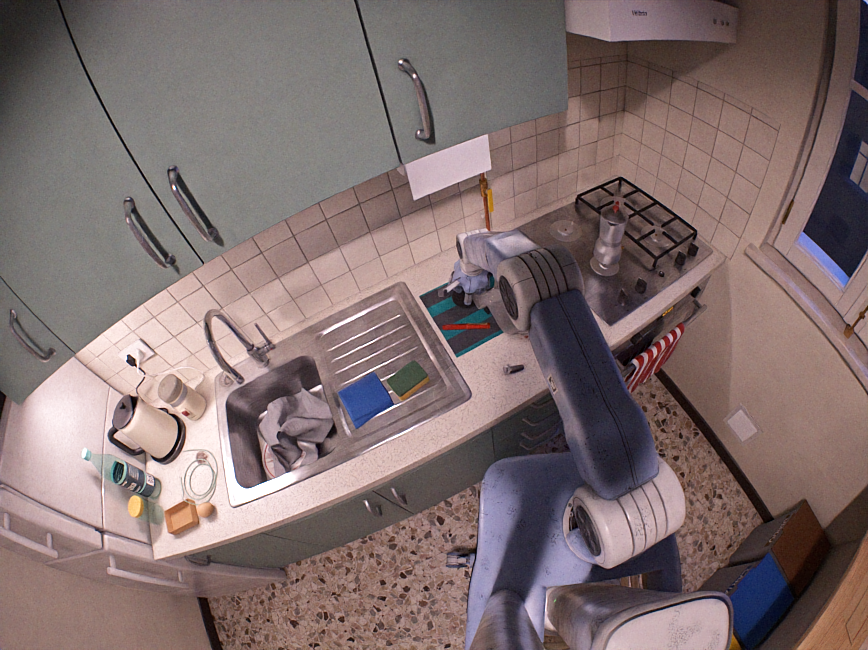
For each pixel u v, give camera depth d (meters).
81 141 0.310
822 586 0.405
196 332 0.995
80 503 0.542
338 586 1.321
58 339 0.456
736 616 0.580
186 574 0.841
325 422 1.044
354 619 1.208
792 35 0.359
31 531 0.360
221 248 0.548
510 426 1.058
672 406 1.533
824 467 0.652
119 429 0.755
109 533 0.595
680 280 0.960
